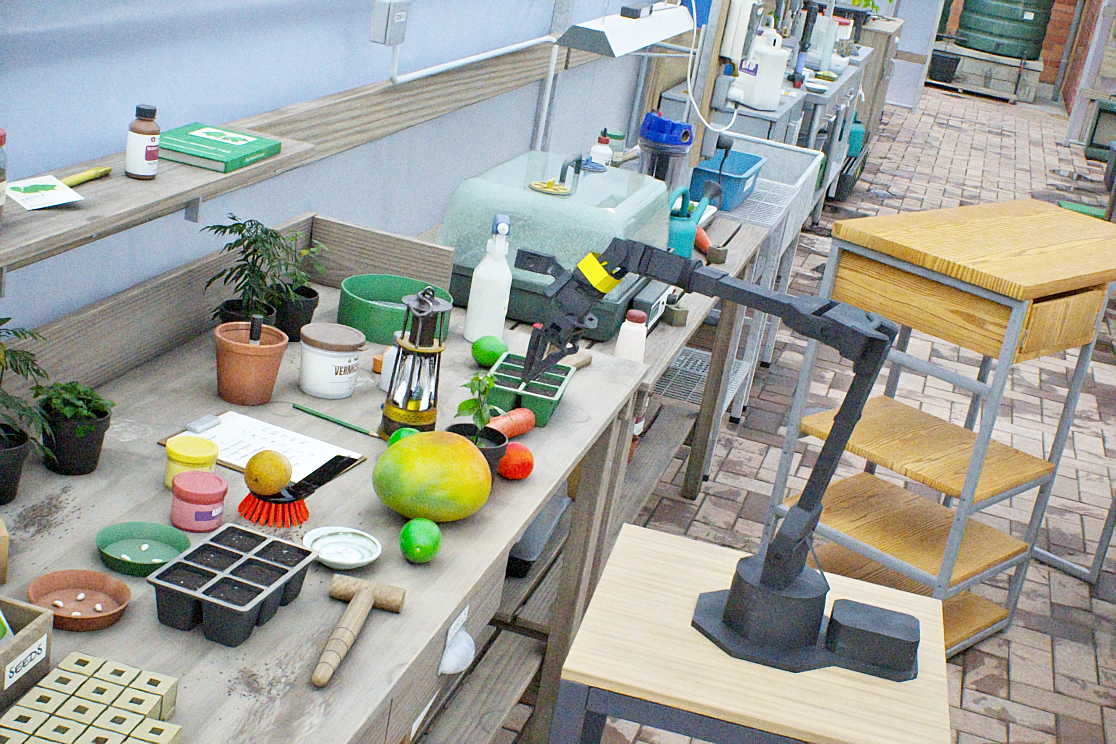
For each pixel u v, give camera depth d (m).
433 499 2.080
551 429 2.551
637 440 4.168
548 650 3.065
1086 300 3.763
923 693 2.068
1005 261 3.689
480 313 2.870
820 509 2.104
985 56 15.548
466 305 3.242
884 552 3.853
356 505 2.155
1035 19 15.477
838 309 2.021
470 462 2.103
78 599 1.782
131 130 2.251
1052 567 4.636
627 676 1.976
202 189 2.319
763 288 2.071
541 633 3.271
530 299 3.198
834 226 3.782
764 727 1.939
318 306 2.938
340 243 3.033
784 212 4.763
